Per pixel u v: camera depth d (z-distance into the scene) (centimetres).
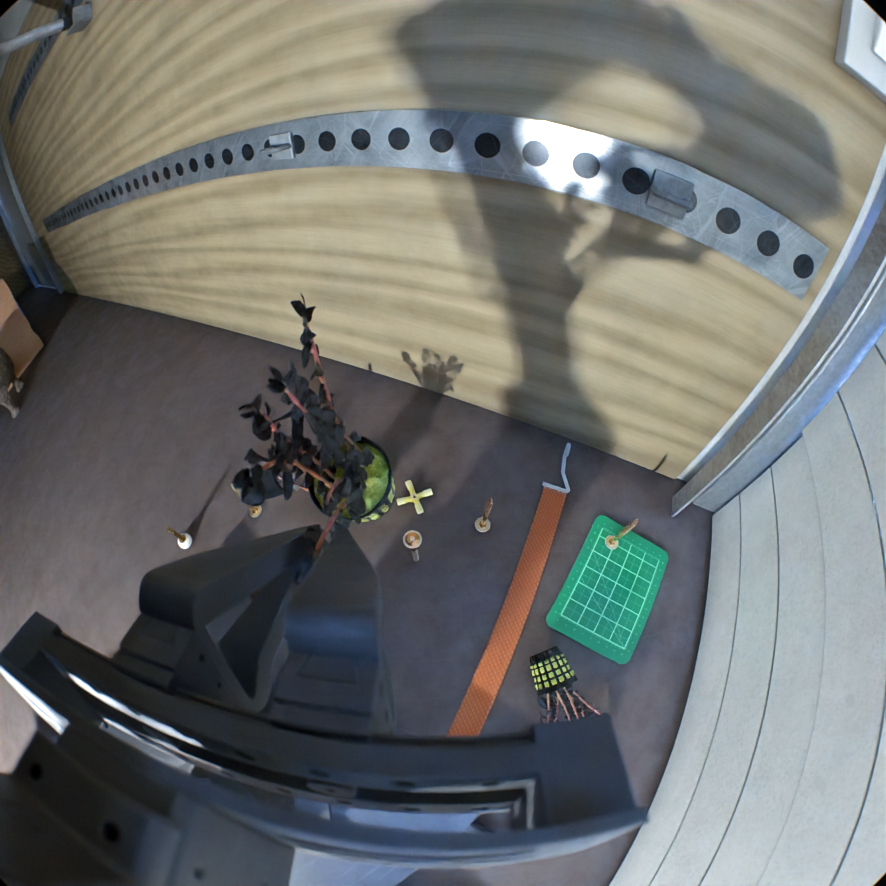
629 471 53.6
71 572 38.8
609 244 31.2
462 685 36.7
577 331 41.4
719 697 27.2
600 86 18.6
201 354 68.3
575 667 37.5
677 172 21.5
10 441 53.7
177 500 48.6
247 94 27.1
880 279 13.3
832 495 21.7
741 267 25.1
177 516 47.1
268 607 10.5
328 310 56.0
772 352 29.3
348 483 14.3
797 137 11.8
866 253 12.5
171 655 5.6
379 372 63.6
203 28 17.1
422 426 57.7
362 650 6.4
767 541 31.8
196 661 6.2
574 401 50.4
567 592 42.9
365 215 39.5
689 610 40.5
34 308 104.3
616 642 38.8
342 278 49.4
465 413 59.3
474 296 43.8
